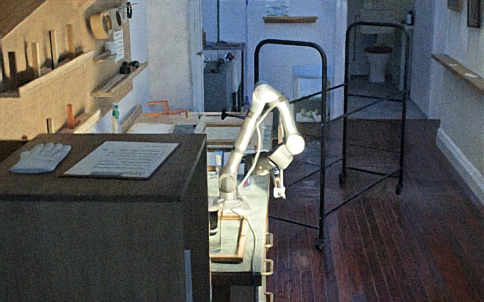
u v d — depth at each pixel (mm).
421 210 4863
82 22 2972
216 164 2921
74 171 1585
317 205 4982
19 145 1937
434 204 4972
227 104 5268
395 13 9823
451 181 5455
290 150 2479
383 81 9539
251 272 2060
